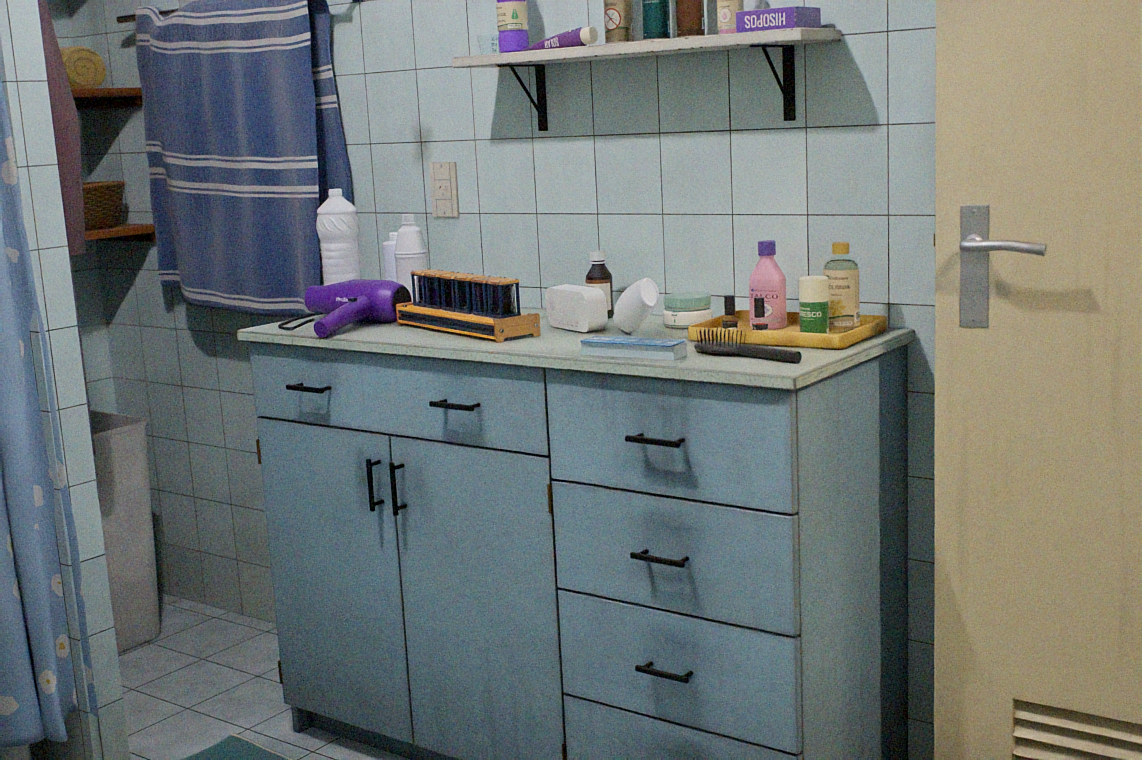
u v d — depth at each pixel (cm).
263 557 345.5
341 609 265.6
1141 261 186.2
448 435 239.5
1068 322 193.3
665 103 249.8
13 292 249.7
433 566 247.9
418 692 256.8
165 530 368.7
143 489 332.7
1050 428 197.7
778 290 231.0
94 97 334.2
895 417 228.2
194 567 364.0
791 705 207.0
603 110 258.2
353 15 292.0
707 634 213.9
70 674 264.1
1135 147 183.9
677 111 248.6
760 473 202.5
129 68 340.8
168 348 352.8
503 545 236.5
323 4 292.1
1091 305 191.1
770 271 231.1
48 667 250.2
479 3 271.1
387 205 296.6
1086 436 195.0
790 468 199.3
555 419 224.2
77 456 257.4
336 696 271.5
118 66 343.2
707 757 218.5
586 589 227.1
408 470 247.1
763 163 240.2
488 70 272.9
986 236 197.4
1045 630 203.9
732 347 211.7
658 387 210.6
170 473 362.5
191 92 313.9
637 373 210.7
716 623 212.6
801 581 204.4
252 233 308.9
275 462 269.1
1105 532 196.0
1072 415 195.5
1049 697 205.5
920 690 241.2
